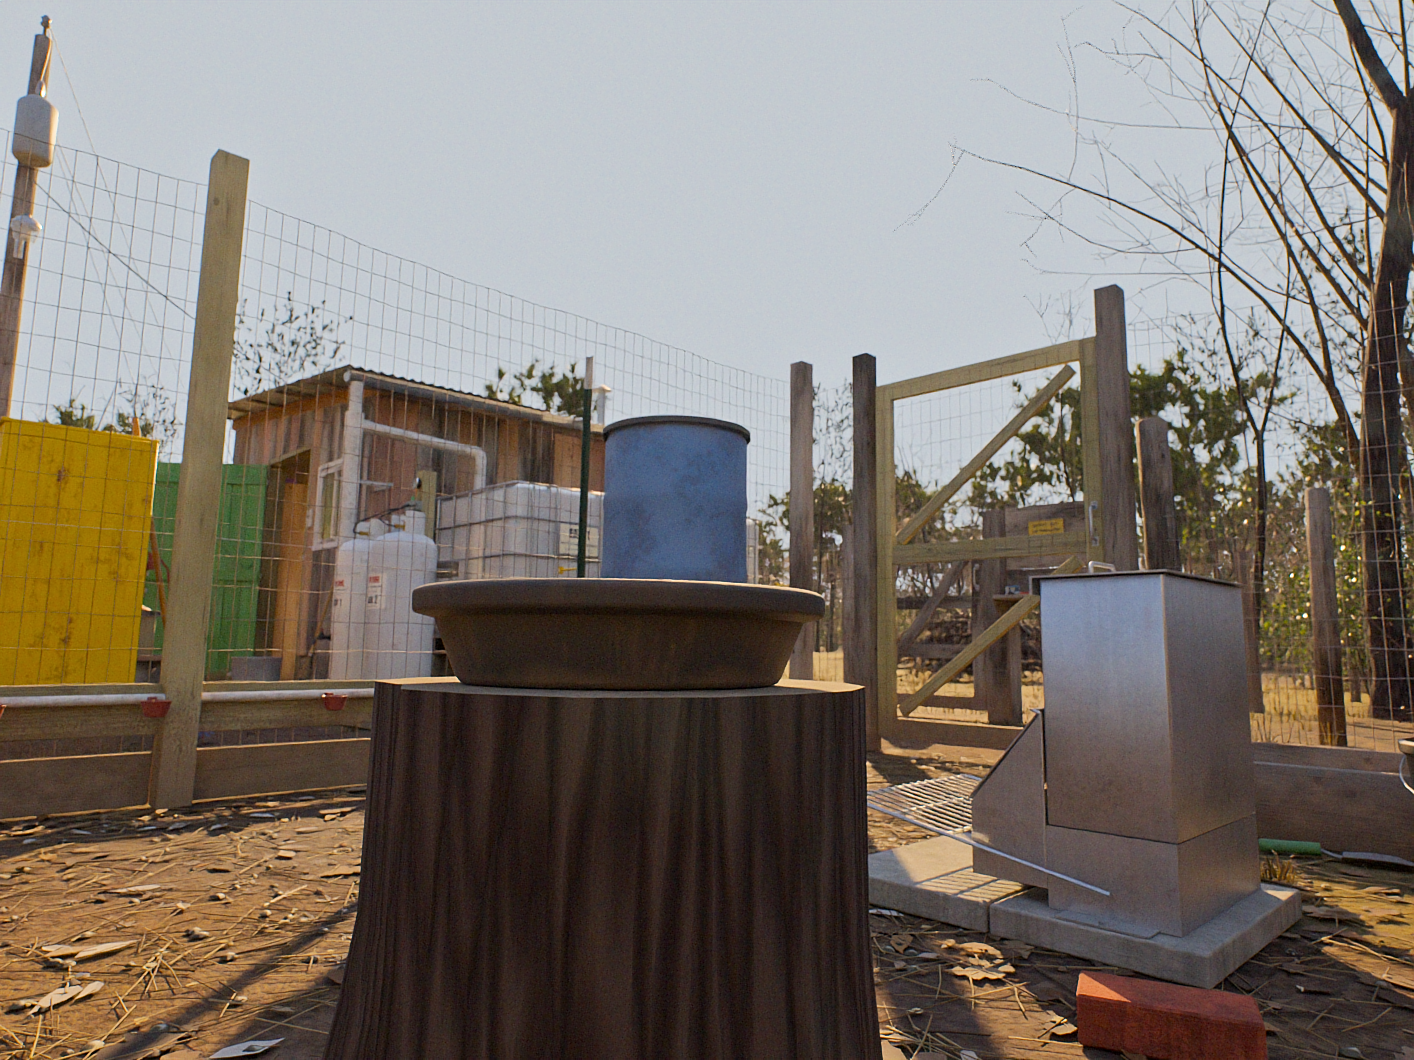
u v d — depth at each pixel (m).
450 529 6.229
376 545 5.110
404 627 5.022
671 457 3.287
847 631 6.805
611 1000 0.476
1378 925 1.535
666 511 3.260
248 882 1.702
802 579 4.456
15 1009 1.118
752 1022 0.506
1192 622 1.433
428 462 6.724
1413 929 1.516
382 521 5.216
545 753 0.496
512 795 0.500
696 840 0.498
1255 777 2.239
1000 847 1.499
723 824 0.507
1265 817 2.215
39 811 2.318
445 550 6.249
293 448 7.541
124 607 3.673
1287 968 1.302
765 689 0.619
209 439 2.611
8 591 3.413
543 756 0.496
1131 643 1.381
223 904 1.576
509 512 5.696
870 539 4.211
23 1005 1.117
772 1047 0.513
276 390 7.184
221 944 1.369
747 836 0.519
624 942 0.481
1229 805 1.481
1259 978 1.277
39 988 1.186
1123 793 1.367
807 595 0.621
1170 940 1.278
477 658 0.596
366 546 5.443
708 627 0.575
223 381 2.651
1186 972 1.235
